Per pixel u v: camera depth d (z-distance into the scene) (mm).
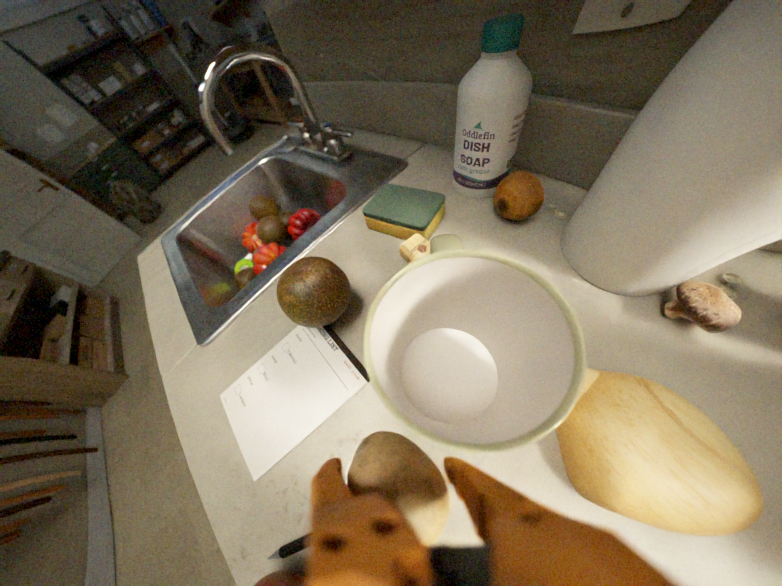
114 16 2340
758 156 83
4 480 933
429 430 87
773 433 122
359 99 391
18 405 1050
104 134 2835
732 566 106
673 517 100
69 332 1387
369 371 97
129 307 2024
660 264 142
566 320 87
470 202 283
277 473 198
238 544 177
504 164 237
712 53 85
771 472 116
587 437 132
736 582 104
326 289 184
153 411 1369
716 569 107
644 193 123
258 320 286
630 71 158
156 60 2743
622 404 127
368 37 294
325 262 193
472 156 235
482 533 63
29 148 2458
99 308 1891
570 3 154
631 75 159
